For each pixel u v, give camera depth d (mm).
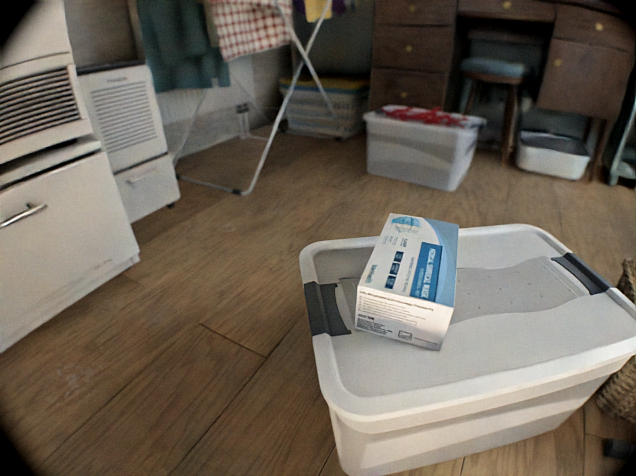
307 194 1266
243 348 654
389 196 1252
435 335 351
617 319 392
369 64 2014
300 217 1111
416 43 1433
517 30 1516
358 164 1546
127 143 918
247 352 646
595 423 497
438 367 345
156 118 980
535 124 1738
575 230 1046
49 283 640
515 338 377
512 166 1552
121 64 840
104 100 820
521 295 445
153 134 987
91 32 1085
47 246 620
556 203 1218
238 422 525
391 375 337
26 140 551
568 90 1236
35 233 592
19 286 584
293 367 618
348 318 407
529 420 425
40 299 629
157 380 586
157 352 640
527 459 461
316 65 2177
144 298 772
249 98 1748
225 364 622
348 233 1025
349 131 1914
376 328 378
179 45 1165
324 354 351
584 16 1072
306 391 576
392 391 321
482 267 496
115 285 810
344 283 463
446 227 457
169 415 529
